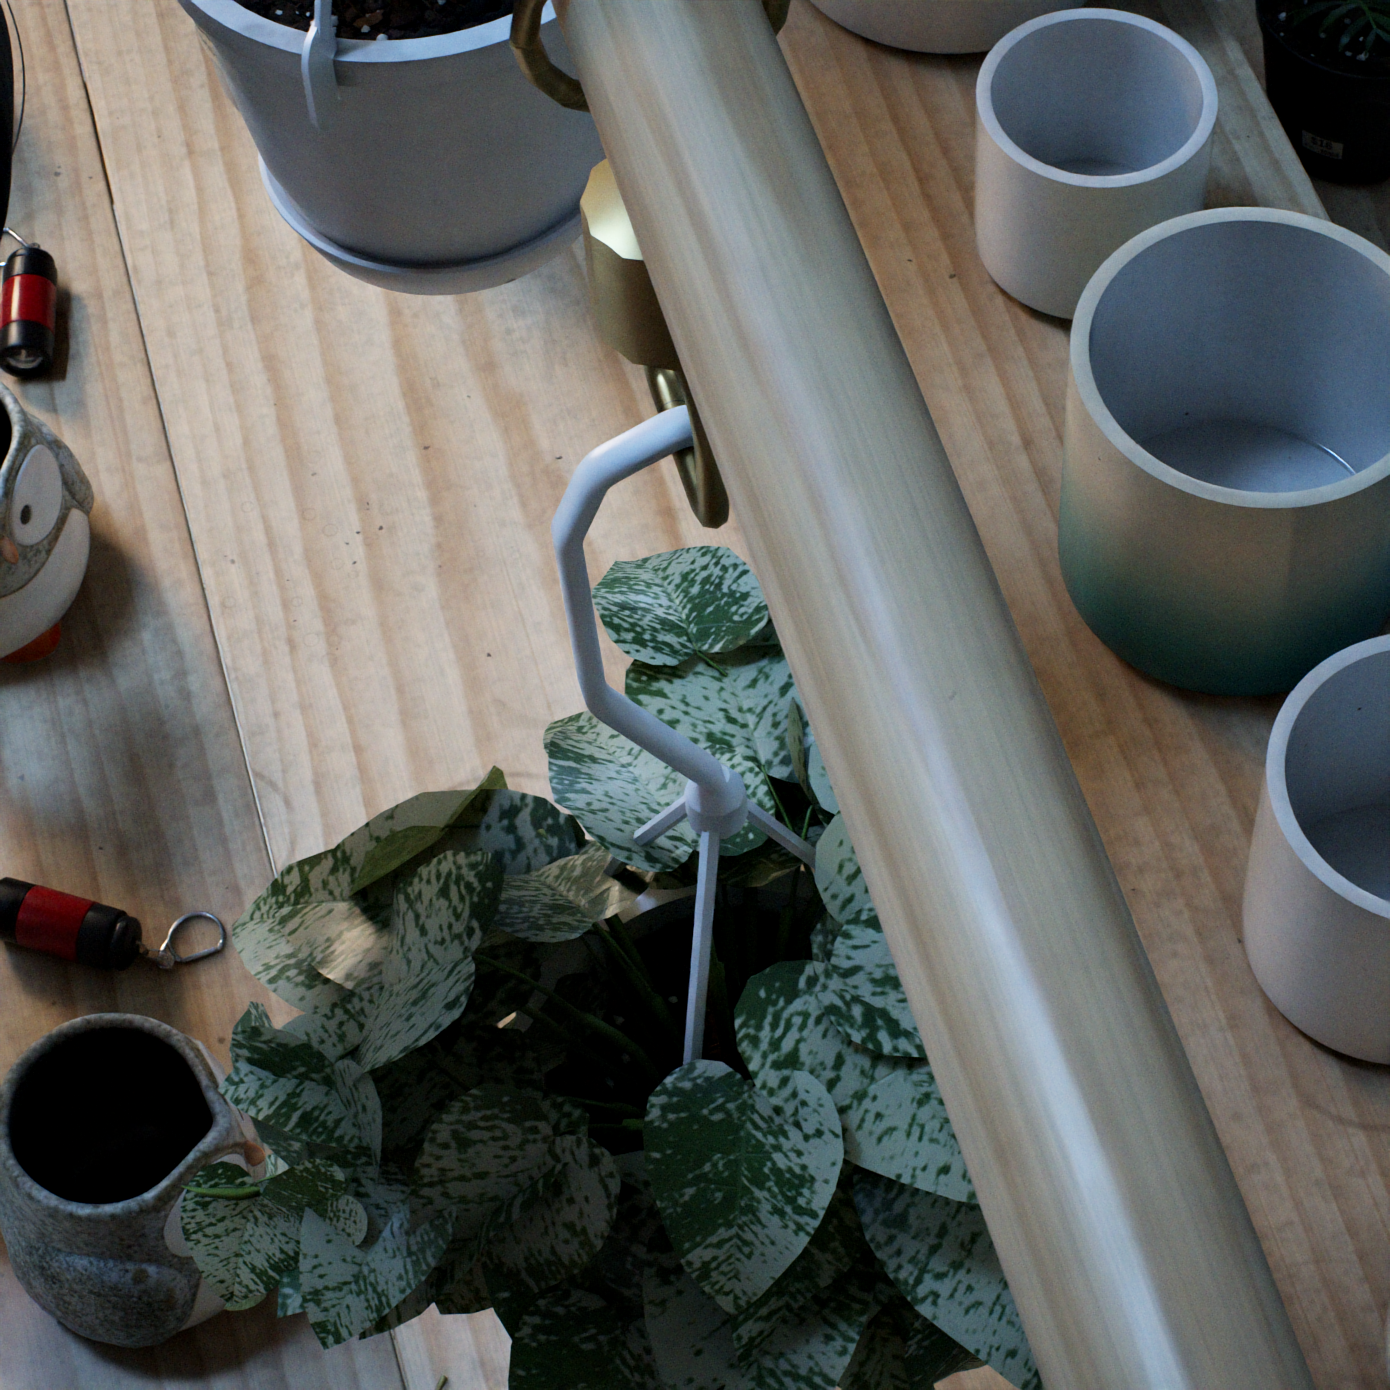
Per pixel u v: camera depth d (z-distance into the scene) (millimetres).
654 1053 880
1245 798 1185
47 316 1378
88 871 1258
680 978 895
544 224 978
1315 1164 1110
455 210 949
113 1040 1133
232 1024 1222
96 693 1300
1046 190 1236
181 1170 1091
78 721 1293
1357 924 1053
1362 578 1156
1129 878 1170
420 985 825
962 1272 793
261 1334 1157
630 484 1342
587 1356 807
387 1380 1147
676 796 830
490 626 1309
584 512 654
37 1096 1145
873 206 1335
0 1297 1168
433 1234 804
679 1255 776
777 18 560
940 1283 791
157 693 1299
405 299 1397
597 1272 819
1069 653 1220
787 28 1388
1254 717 1203
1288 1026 1137
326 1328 809
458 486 1345
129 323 1397
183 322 1396
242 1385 1147
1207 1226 418
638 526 1331
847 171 1345
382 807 1268
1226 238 1176
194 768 1280
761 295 497
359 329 1390
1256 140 1347
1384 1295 1084
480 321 1389
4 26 743
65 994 1231
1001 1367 791
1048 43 1278
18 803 1275
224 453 1359
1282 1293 1086
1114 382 1213
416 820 877
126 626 1316
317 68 874
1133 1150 422
